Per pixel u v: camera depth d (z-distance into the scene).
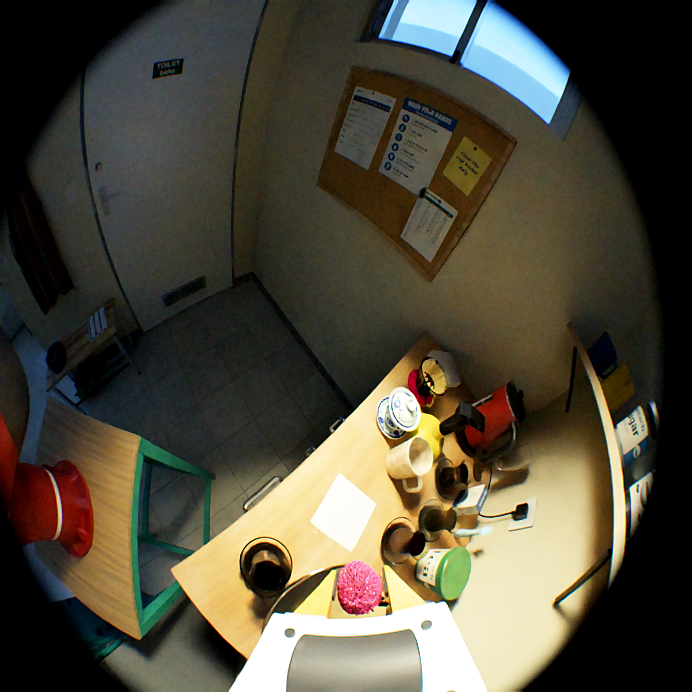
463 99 0.277
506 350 0.551
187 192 0.879
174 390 1.178
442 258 0.604
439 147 0.424
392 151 0.542
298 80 0.589
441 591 0.235
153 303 1.186
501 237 0.432
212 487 0.996
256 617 0.224
